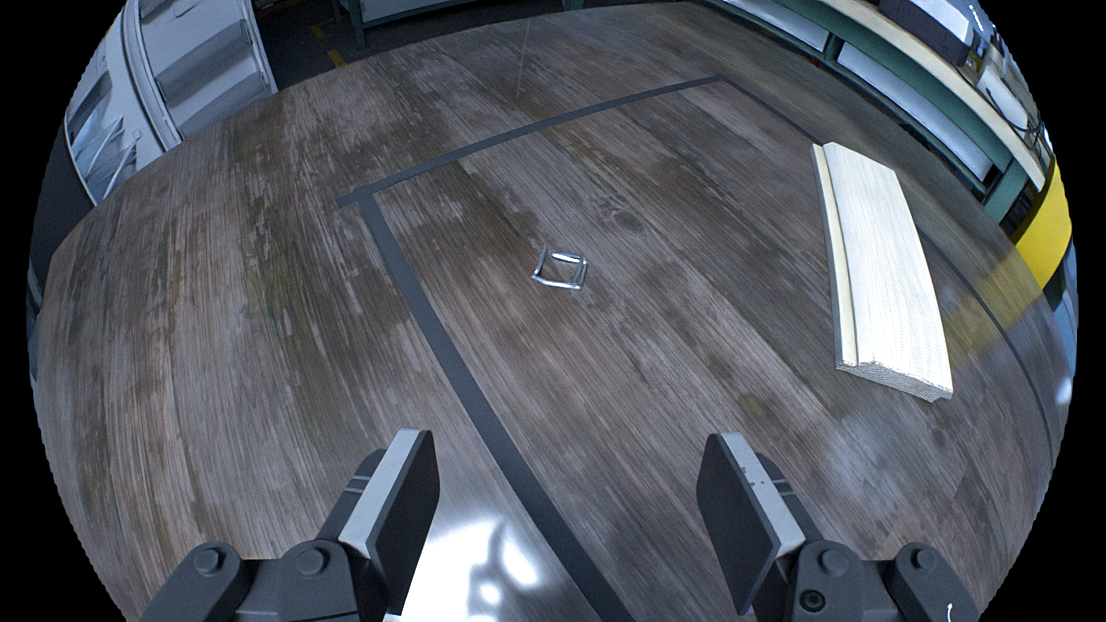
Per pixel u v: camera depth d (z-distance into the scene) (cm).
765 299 29.9
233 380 23.9
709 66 52.8
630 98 44.9
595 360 26.5
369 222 32.1
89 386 21.5
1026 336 30.0
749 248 32.7
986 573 15.9
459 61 48.8
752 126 44.0
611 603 18.7
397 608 6.4
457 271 29.8
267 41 242.0
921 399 25.5
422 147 37.8
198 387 23.3
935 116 56.8
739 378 26.2
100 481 17.5
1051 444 21.1
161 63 81.8
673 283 30.2
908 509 20.9
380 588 6.1
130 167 96.7
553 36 54.7
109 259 29.1
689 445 23.7
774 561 5.9
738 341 27.8
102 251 29.7
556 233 32.3
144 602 13.5
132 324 25.4
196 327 25.9
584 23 58.8
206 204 33.3
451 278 29.4
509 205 33.7
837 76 248.7
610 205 34.4
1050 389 25.6
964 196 43.9
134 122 86.1
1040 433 22.5
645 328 28.0
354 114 41.3
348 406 23.8
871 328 26.2
